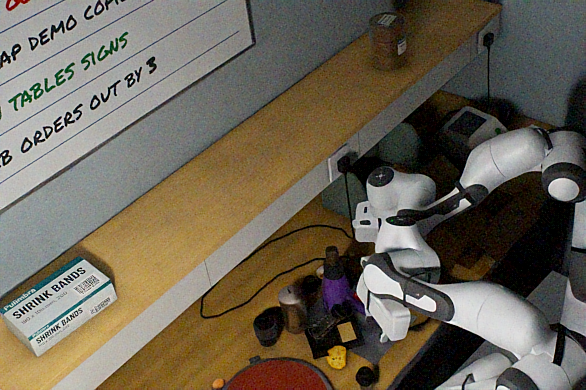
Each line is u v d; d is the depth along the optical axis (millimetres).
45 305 1708
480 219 2476
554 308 2376
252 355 2163
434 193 2066
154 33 1916
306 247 2469
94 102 1847
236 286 2372
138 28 1871
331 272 2122
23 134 1725
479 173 1910
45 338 1677
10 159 1721
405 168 2632
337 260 2113
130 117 1951
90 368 1717
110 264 1882
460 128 2614
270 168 2103
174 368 2157
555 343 1475
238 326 2249
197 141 2191
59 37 1709
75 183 1904
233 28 2125
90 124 1861
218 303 2326
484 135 2604
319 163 2132
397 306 1845
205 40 2059
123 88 1901
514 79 2831
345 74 2427
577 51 2602
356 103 2298
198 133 2183
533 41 2690
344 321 2188
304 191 2129
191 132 2159
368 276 1706
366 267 1715
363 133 2262
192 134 2165
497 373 1759
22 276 1877
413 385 2294
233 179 2084
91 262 1895
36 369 1657
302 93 2371
